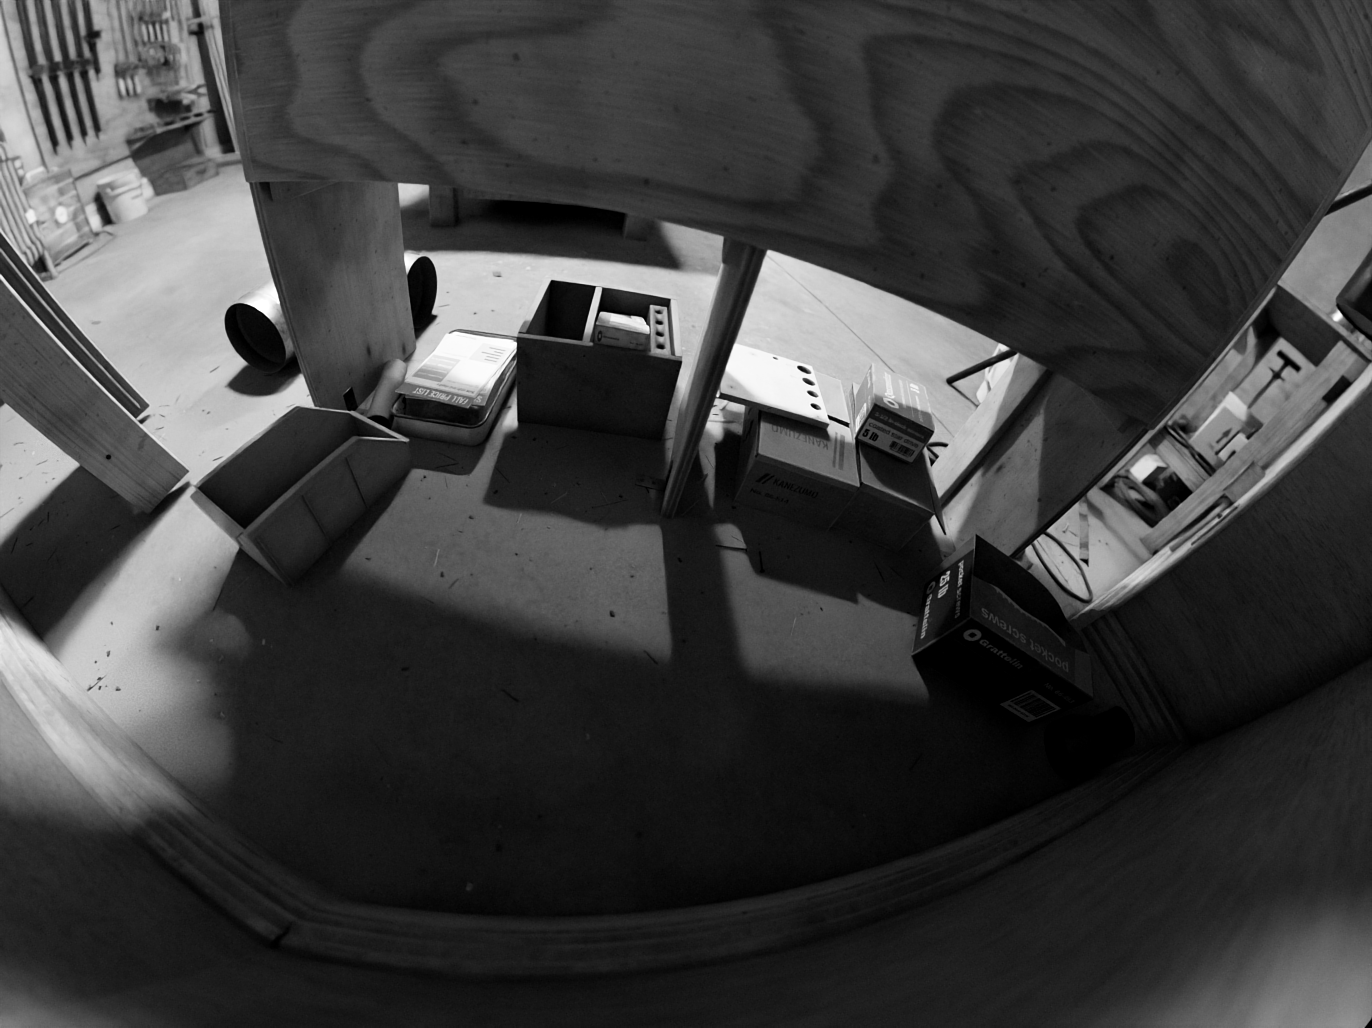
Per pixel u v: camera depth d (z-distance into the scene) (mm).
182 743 319
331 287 547
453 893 322
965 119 257
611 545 635
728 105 291
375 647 464
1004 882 255
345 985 154
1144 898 121
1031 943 138
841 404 807
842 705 537
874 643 610
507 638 513
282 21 224
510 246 1317
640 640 549
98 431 358
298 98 283
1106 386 393
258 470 483
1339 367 424
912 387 758
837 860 404
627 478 727
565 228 1529
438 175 352
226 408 639
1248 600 355
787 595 638
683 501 719
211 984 102
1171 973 61
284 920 196
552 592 567
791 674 555
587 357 670
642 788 432
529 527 625
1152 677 489
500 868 349
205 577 447
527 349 656
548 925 292
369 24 241
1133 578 681
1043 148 252
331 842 319
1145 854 171
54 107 661
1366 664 171
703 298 1290
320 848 311
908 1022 111
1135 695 505
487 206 1606
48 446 467
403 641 478
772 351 1145
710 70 272
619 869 372
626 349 669
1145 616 514
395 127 315
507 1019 150
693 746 473
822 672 565
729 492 754
